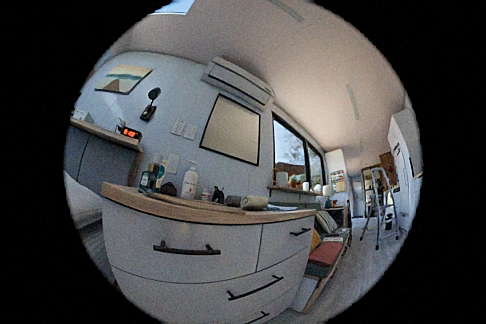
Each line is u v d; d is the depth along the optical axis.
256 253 0.233
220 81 0.815
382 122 0.805
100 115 0.246
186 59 0.738
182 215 0.167
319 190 1.341
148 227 0.129
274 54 0.703
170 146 0.566
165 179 0.513
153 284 0.075
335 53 0.422
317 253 0.441
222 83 0.831
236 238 0.218
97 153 0.226
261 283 0.208
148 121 0.498
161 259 0.118
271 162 1.013
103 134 0.229
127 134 0.336
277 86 1.100
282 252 0.282
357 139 1.561
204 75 0.736
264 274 0.224
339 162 1.874
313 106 1.254
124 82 0.341
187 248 0.156
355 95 0.766
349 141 1.722
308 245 0.381
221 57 0.784
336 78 0.709
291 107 1.383
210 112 0.774
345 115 1.170
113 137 0.269
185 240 0.160
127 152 0.362
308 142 1.778
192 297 0.104
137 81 0.420
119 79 0.298
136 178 0.413
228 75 0.777
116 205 0.099
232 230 0.219
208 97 0.794
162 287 0.083
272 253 0.260
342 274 0.376
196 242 0.170
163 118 0.561
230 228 0.218
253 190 0.825
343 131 1.519
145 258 0.099
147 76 0.488
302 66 0.753
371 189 2.396
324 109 1.236
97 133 0.207
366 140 1.458
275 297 0.208
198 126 0.696
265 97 0.990
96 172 0.213
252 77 0.893
